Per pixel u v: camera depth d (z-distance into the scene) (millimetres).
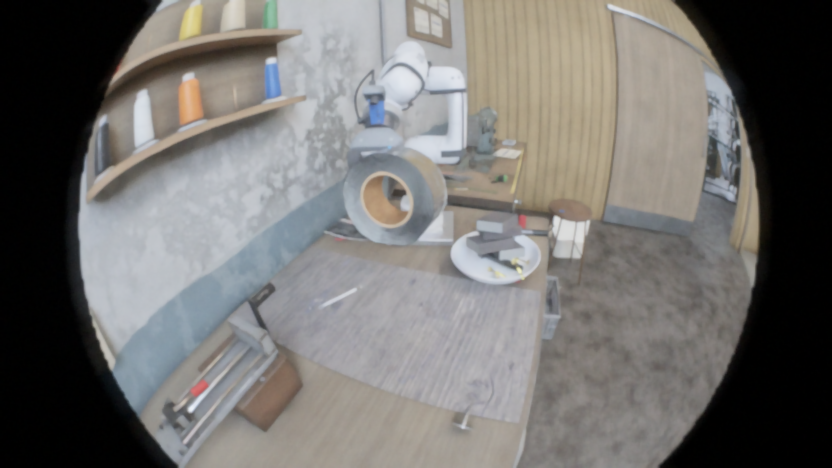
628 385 1041
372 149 527
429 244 890
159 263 429
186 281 504
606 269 1918
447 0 1723
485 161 1708
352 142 524
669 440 560
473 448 355
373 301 682
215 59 455
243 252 674
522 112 2461
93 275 221
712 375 721
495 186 1348
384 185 1361
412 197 417
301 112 794
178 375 419
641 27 1497
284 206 801
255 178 682
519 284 709
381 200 495
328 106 903
